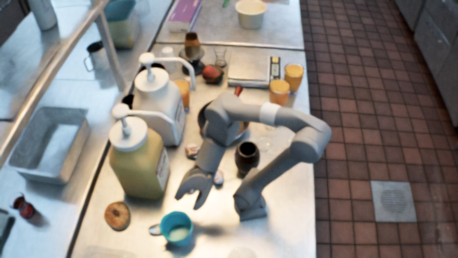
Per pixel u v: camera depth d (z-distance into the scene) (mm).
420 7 2763
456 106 2165
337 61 2907
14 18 2874
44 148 1194
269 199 1045
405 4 3107
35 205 1031
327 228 1887
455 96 2183
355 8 3568
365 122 2423
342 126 2405
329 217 1936
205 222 997
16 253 910
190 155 1136
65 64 1543
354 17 3430
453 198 1949
